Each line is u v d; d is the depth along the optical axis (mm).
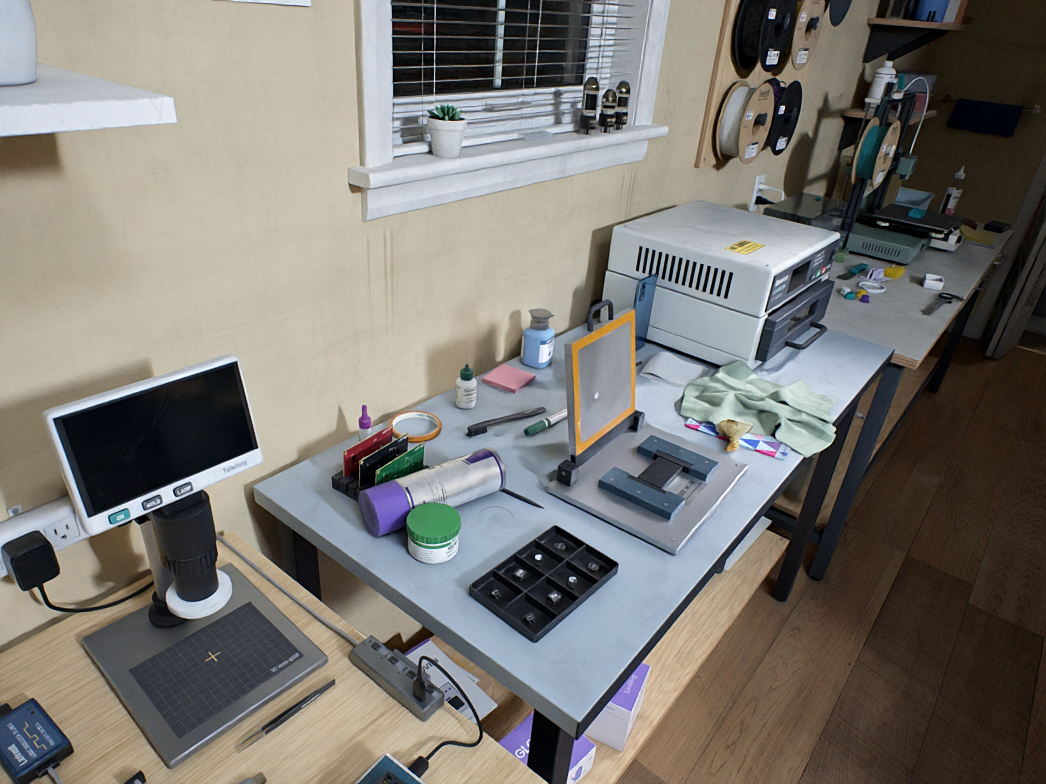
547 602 867
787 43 1805
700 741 1610
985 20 3372
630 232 1487
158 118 538
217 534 1050
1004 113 3381
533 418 1249
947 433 2924
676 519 1005
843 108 2680
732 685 1751
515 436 1193
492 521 996
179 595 750
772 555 1852
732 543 995
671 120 1673
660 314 1507
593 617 853
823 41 2264
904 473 2639
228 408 708
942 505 2477
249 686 789
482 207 1252
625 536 988
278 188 921
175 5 748
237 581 926
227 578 785
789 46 1887
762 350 1412
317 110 925
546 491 1066
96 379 825
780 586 1984
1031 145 3426
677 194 1840
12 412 766
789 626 1934
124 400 633
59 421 598
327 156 962
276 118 884
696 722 1653
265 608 890
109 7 702
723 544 987
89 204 752
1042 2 3224
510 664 785
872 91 2612
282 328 1007
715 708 1690
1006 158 3505
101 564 917
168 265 843
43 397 786
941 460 2737
